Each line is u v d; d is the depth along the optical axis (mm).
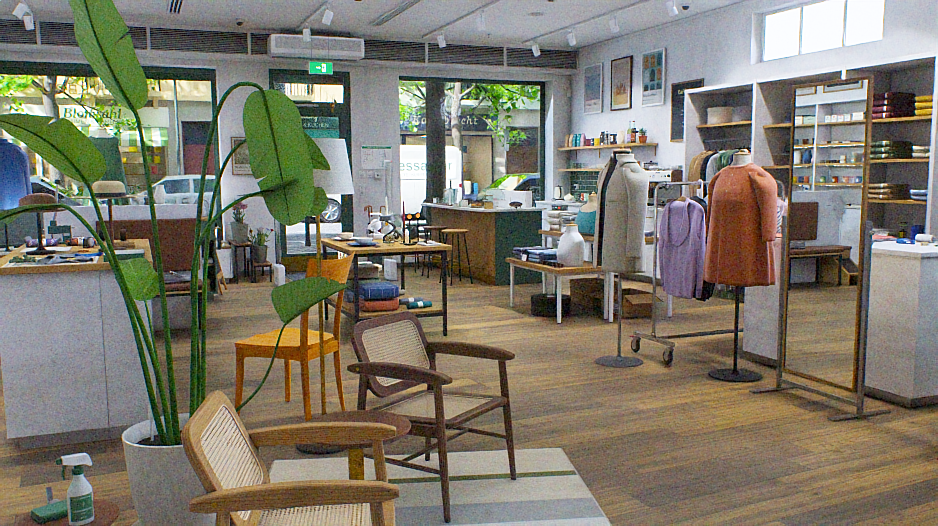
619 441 4131
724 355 6036
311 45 10327
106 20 2605
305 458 3919
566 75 12490
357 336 3400
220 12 9352
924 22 6920
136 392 4233
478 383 5289
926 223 6378
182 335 6945
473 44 11591
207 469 2007
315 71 10366
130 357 4204
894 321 4689
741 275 5137
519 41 11590
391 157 11569
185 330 7167
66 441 4150
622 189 5496
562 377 5427
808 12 8291
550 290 9418
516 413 4624
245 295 9212
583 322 7402
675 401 4841
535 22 10129
